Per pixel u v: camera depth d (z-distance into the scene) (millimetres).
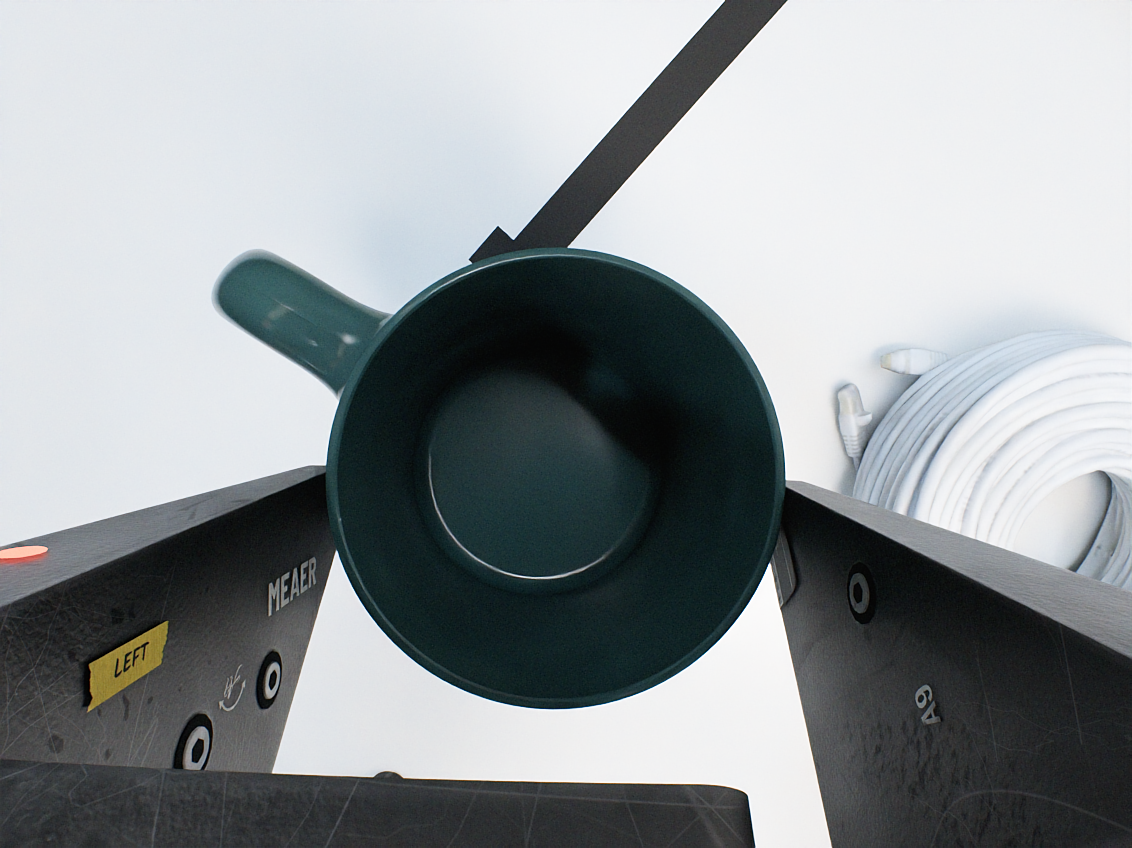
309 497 111
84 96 286
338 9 281
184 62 284
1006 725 59
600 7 279
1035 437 241
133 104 287
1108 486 302
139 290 297
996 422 241
